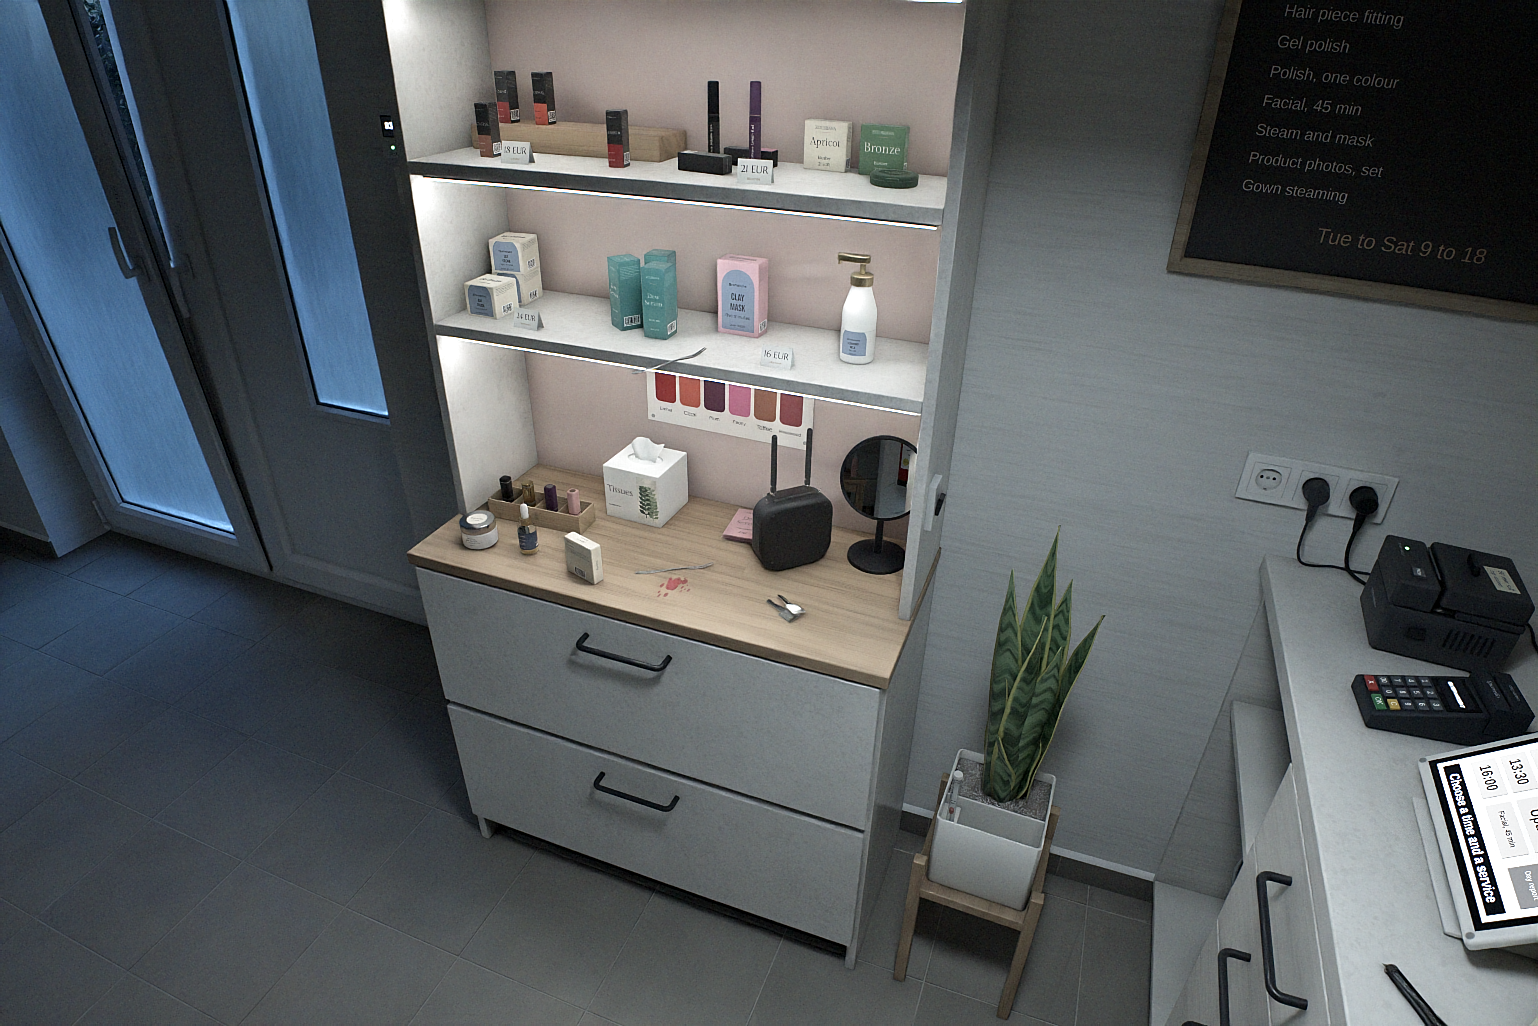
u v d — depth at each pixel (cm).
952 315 124.2
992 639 173.4
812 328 152.9
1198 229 125.7
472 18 143.9
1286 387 132.4
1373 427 130.5
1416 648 119.6
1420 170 112.5
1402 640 120.0
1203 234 125.8
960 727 186.9
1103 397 143.2
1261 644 150.5
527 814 187.0
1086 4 118.0
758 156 133.0
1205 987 122.6
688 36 136.8
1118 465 147.7
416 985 170.0
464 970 173.3
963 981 174.4
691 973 174.6
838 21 128.3
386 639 262.4
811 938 182.2
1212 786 168.0
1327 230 119.8
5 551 296.1
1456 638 116.6
